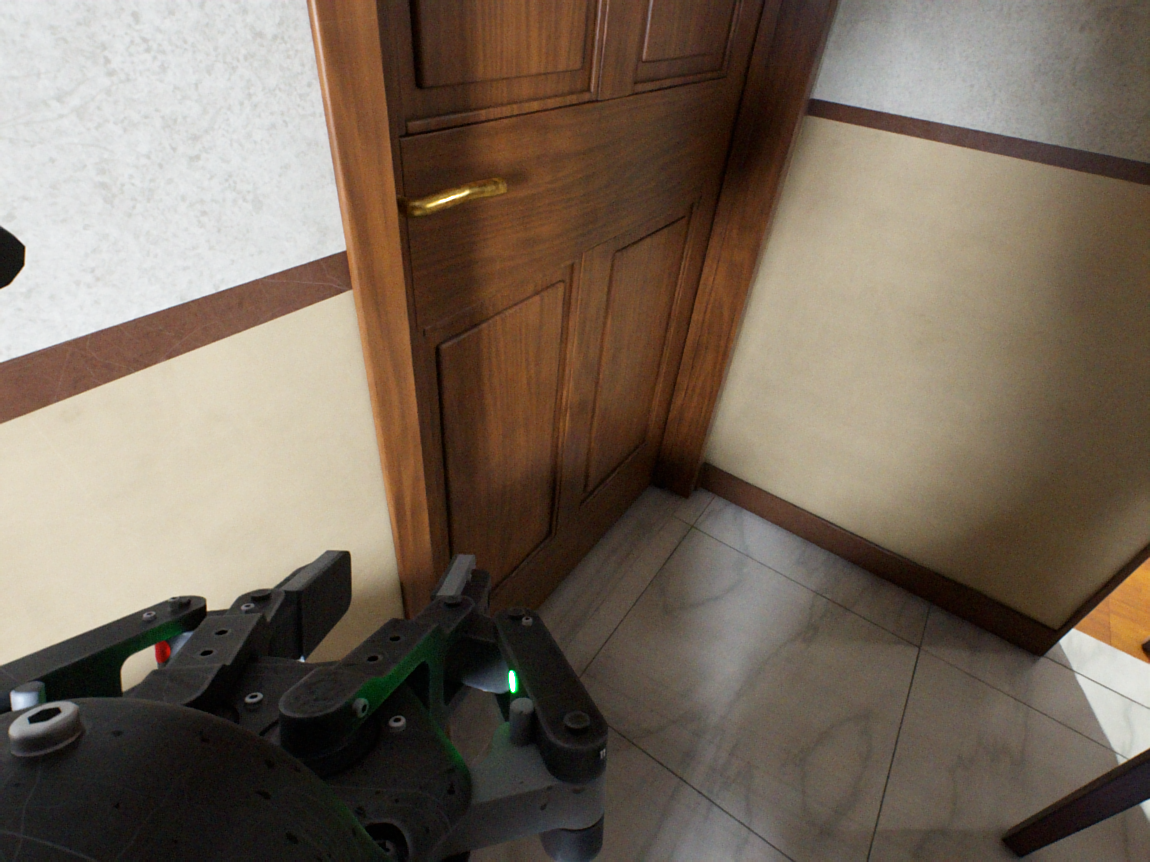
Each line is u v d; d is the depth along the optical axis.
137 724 0.071
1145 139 0.912
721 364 1.436
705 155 1.096
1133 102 0.901
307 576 0.180
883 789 1.144
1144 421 1.082
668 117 0.922
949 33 0.982
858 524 1.529
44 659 0.128
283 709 0.102
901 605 1.491
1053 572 1.305
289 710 0.102
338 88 0.352
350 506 0.526
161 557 0.392
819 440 1.478
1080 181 0.977
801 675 1.317
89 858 0.055
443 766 0.102
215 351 0.363
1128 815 1.146
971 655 1.396
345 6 0.335
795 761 1.170
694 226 1.199
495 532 1.036
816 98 1.134
